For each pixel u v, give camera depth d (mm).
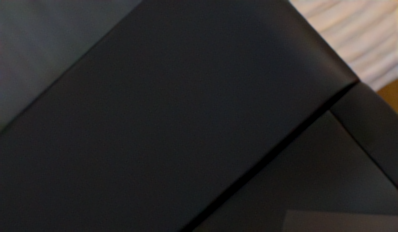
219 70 106
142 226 106
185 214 105
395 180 86
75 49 111
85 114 109
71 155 108
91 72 109
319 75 103
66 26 112
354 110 93
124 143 107
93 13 111
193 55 106
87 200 108
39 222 109
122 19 109
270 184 95
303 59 104
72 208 108
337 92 103
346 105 95
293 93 104
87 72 109
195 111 106
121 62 108
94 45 109
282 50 104
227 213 97
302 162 94
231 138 105
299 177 93
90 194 108
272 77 104
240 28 106
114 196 107
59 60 112
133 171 107
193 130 106
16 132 110
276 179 95
